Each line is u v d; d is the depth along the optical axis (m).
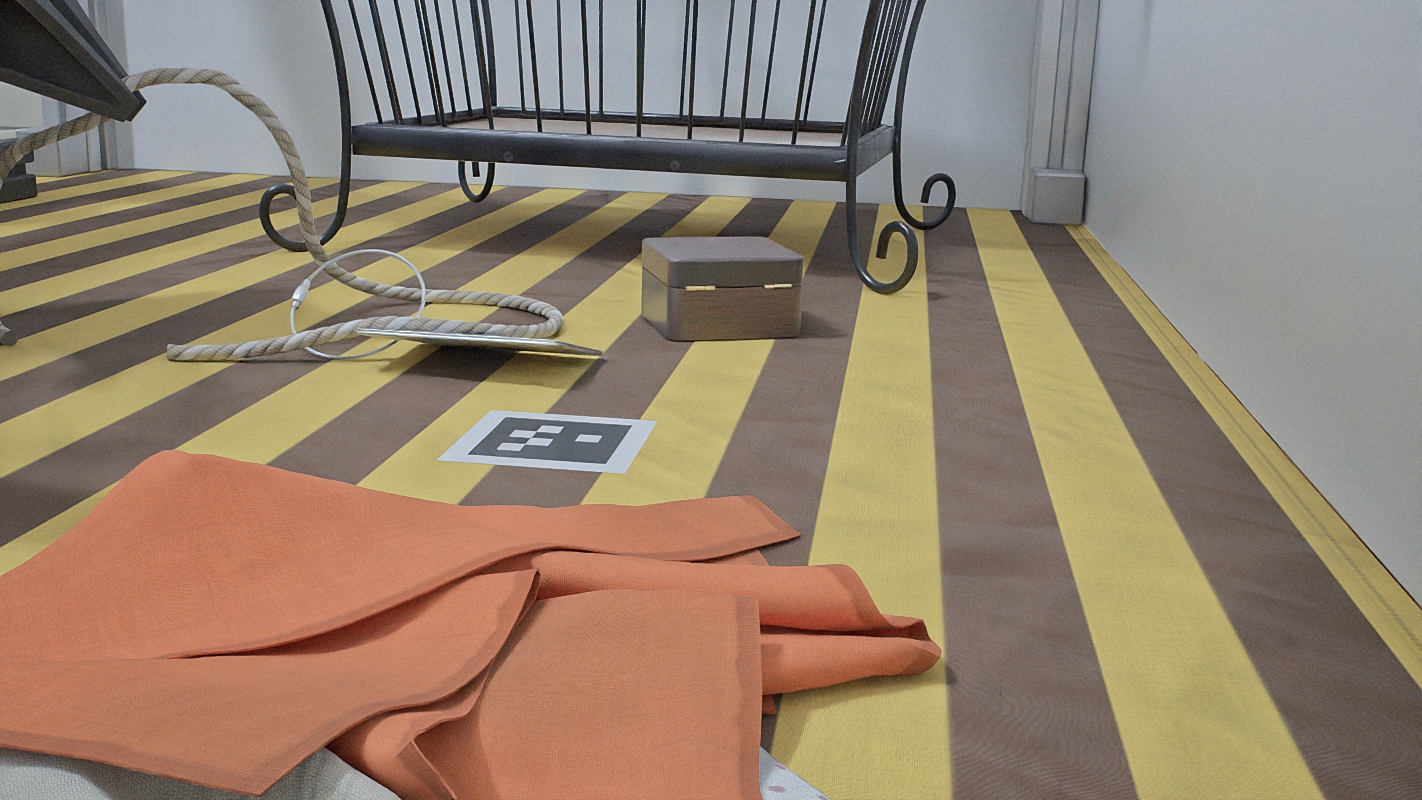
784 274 0.593
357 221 0.904
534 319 0.625
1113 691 0.287
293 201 0.990
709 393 0.509
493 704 0.247
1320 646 0.311
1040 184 0.981
